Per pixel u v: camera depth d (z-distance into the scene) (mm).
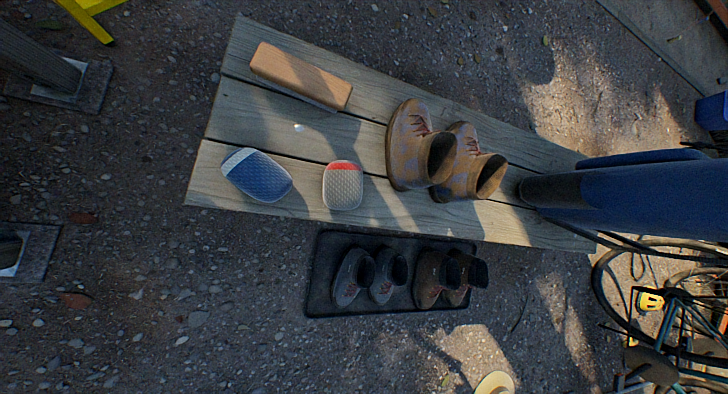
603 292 1488
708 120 2212
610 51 1685
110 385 638
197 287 720
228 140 362
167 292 688
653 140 1932
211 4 739
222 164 319
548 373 1371
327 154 421
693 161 421
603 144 1634
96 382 630
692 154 449
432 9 1070
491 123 581
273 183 330
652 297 1727
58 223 603
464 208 545
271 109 386
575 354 1484
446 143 383
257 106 378
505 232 597
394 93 475
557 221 571
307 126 408
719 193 371
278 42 391
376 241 942
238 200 366
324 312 857
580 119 1531
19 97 575
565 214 572
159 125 686
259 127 378
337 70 429
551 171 672
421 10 1051
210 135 352
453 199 453
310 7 862
